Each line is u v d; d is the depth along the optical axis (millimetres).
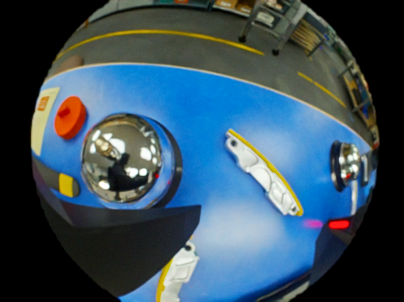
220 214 121
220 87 153
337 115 1456
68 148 103
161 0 1136
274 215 131
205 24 1288
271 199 128
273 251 121
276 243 124
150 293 85
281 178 131
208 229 116
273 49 1324
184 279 92
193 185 123
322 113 189
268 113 158
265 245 121
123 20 1116
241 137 132
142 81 136
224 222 120
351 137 210
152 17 1190
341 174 153
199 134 135
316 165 159
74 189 94
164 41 1103
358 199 183
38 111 89
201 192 123
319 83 1512
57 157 97
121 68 135
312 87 1417
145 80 137
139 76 137
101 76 128
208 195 123
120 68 135
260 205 131
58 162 96
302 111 175
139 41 1056
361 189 194
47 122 98
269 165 131
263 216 129
